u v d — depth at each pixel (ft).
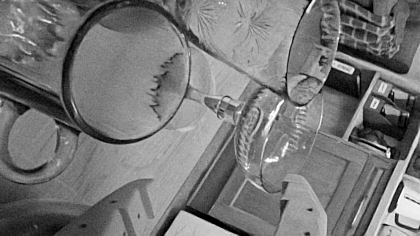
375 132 7.200
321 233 0.307
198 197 5.838
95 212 0.288
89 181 1.038
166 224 5.501
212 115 1.458
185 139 1.360
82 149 0.977
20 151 0.832
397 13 7.276
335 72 7.655
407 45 8.335
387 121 7.457
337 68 7.538
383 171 5.884
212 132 1.503
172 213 5.533
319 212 0.328
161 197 1.363
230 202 5.611
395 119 7.766
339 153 5.932
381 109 7.598
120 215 0.298
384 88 7.488
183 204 5.709
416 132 8.089
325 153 5.953
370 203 5.682
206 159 5.811
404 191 6.082
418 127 8.131
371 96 7.422
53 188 0.944
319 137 6.012
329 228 5.533
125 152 1.119
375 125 7.821
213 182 5.926
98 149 1.024
